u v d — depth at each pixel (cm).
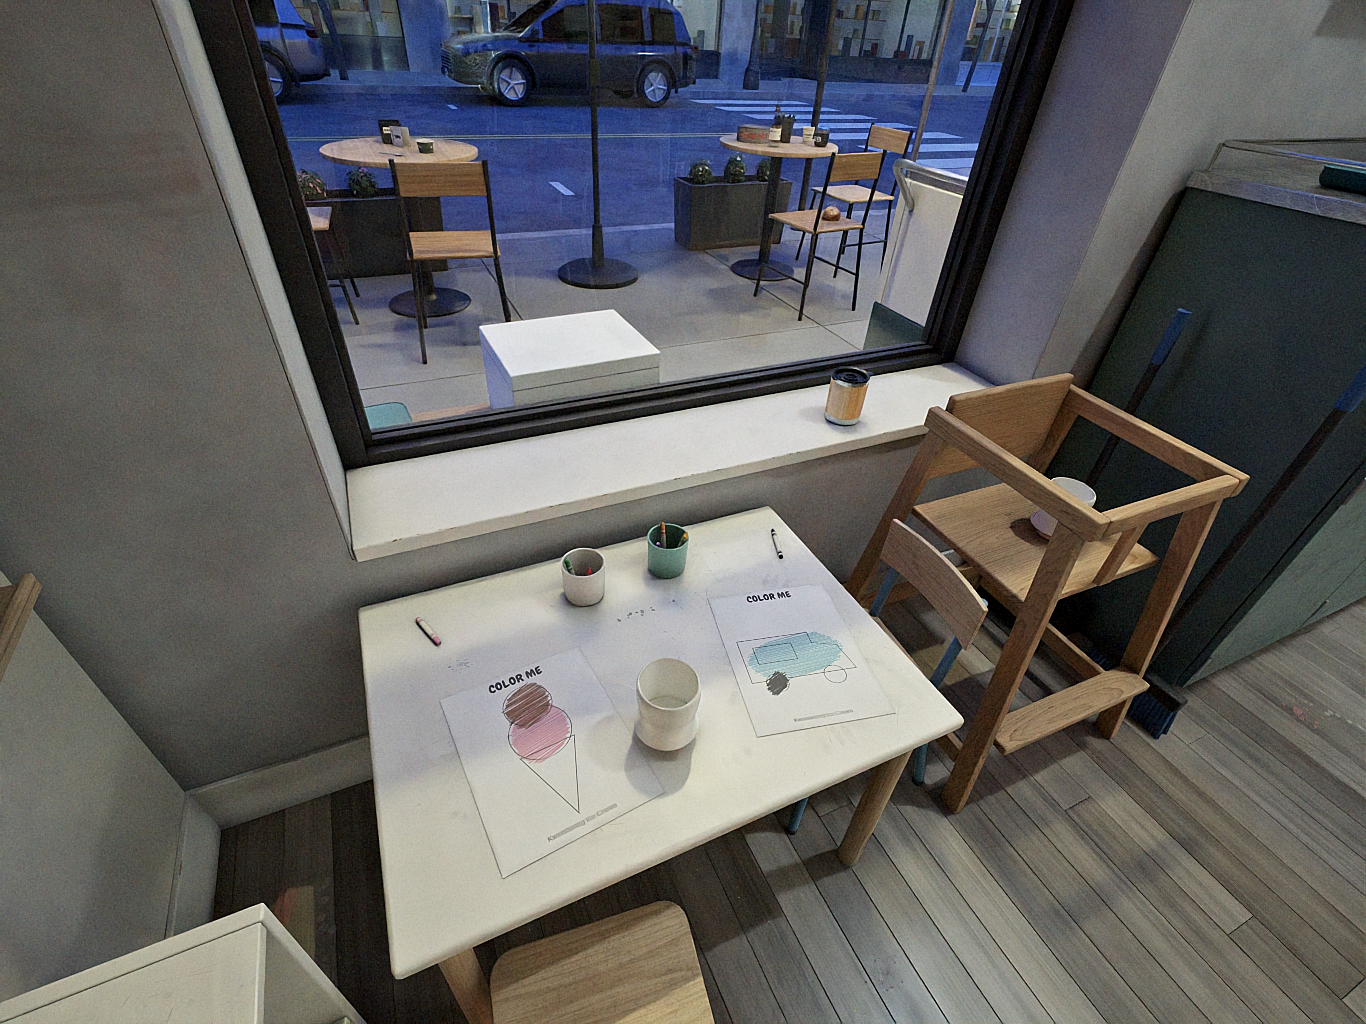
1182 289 137.1
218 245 72.2
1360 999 112.0
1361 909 123.9
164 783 110.2
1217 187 126.8
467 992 83.5
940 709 95.5
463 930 69.6
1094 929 118.8
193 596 95.4
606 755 86.7
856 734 91.4
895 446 144.3
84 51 59.6
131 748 102.6
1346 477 119.7
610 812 80.6
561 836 78.0
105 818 91.4
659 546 110.9
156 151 65.6
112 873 90.0
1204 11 110.0
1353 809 140.3
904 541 123.9
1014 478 109.8
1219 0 110.0
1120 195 127.6
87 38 59.2
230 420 83.4
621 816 80.4
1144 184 128.6
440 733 88.3
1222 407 135.3
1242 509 136.1
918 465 129.7
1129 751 149.0
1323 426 112.2
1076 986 111.5
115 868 90.9
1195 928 119.7
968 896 122.2
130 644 95.6
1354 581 167.8
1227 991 112.0
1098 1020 107.7
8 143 61.0
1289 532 129.6
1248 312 127.6
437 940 68.8
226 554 93.7
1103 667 160.8
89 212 66.2
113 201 66.5
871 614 136.7
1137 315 146.4
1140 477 153.9
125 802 97.3
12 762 76.2
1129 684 136.6
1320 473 123.0
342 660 114.1
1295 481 126.8
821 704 95.0
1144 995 110.9
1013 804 137.3
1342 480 120.3
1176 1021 108.2
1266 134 135.1
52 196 64.4
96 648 93.8
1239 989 112.3
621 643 102.4
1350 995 112.4
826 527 151.2
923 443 127.6
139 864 97.0
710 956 112.3
